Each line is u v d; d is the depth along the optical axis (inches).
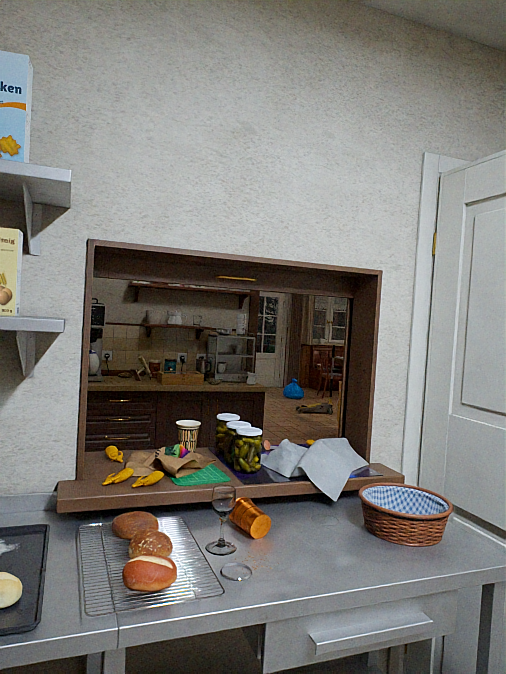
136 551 42.69
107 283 162.07
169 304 169.61
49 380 54.56
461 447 64.22
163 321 169.18
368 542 51.27
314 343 429.73
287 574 43.80
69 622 35.28
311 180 64.57
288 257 63.97
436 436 68.61
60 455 55.36
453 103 71.98
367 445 69.16
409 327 71.24
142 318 166.63
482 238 62.77
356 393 72.20
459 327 66.11
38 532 48.74
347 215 66.72
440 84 71.00
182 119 58.26
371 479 63.19
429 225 70.80
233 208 61.02
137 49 56.07
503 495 57.77
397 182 69.27
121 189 56.23
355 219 67.19
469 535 54.56
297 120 63.44
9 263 46.05
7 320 42.10
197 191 59.32
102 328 153.84
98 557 44.82
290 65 62.72
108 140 55.47
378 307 68.65
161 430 148.61
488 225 61.95
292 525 54.42
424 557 48.64
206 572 43.31
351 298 75.24
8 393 53.18
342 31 65.06
